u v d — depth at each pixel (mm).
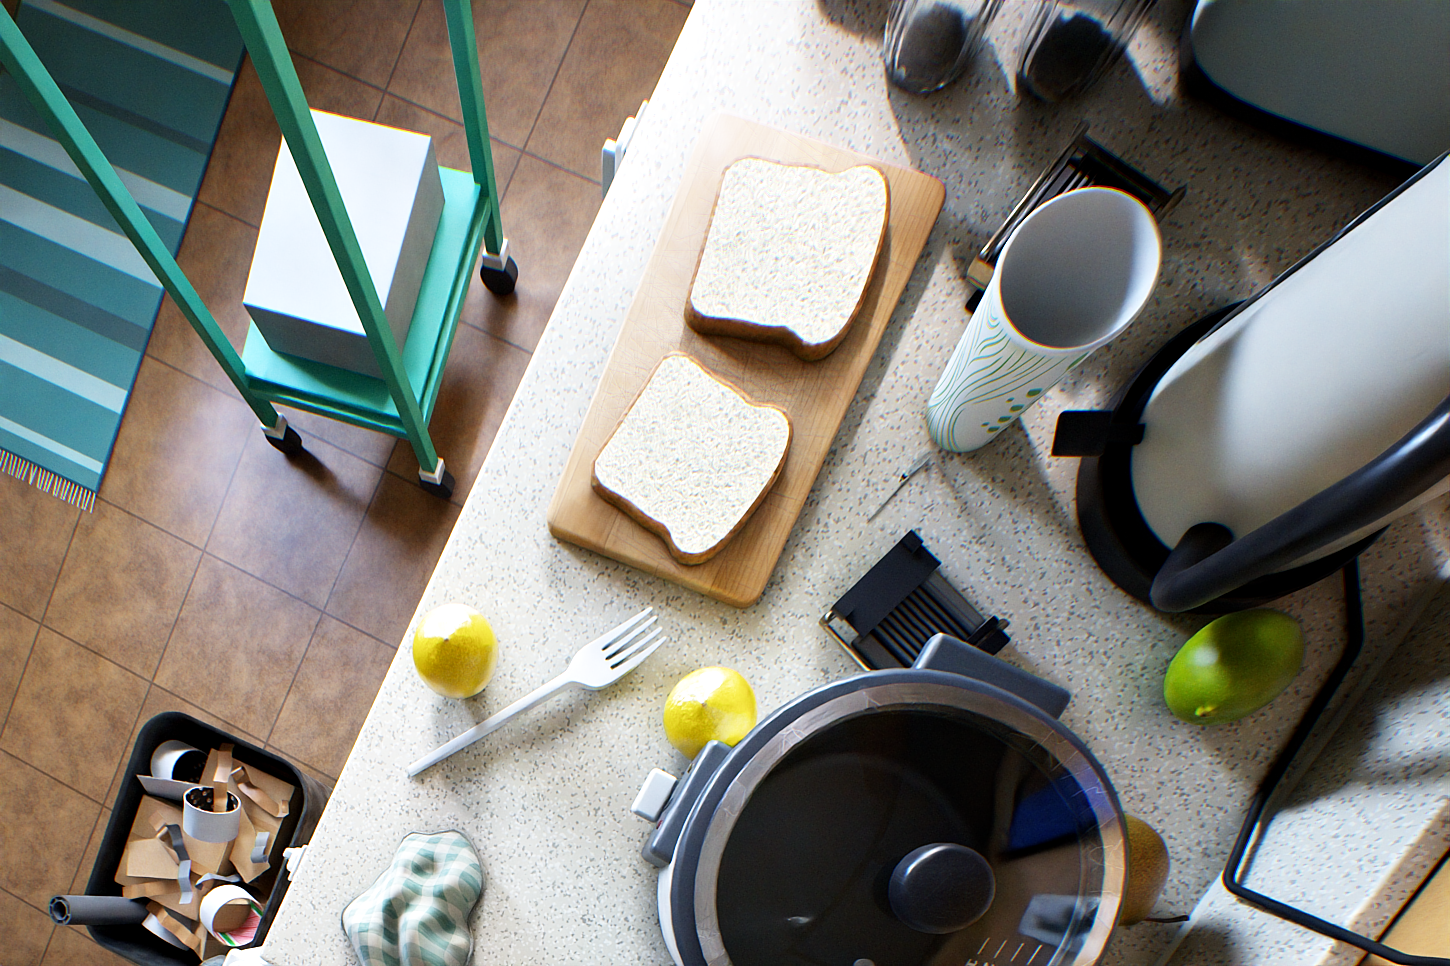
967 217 459
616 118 1275
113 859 1095
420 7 1304
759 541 487
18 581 1569
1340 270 324
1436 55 369
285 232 1087
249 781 1061
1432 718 402
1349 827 415
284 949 597
